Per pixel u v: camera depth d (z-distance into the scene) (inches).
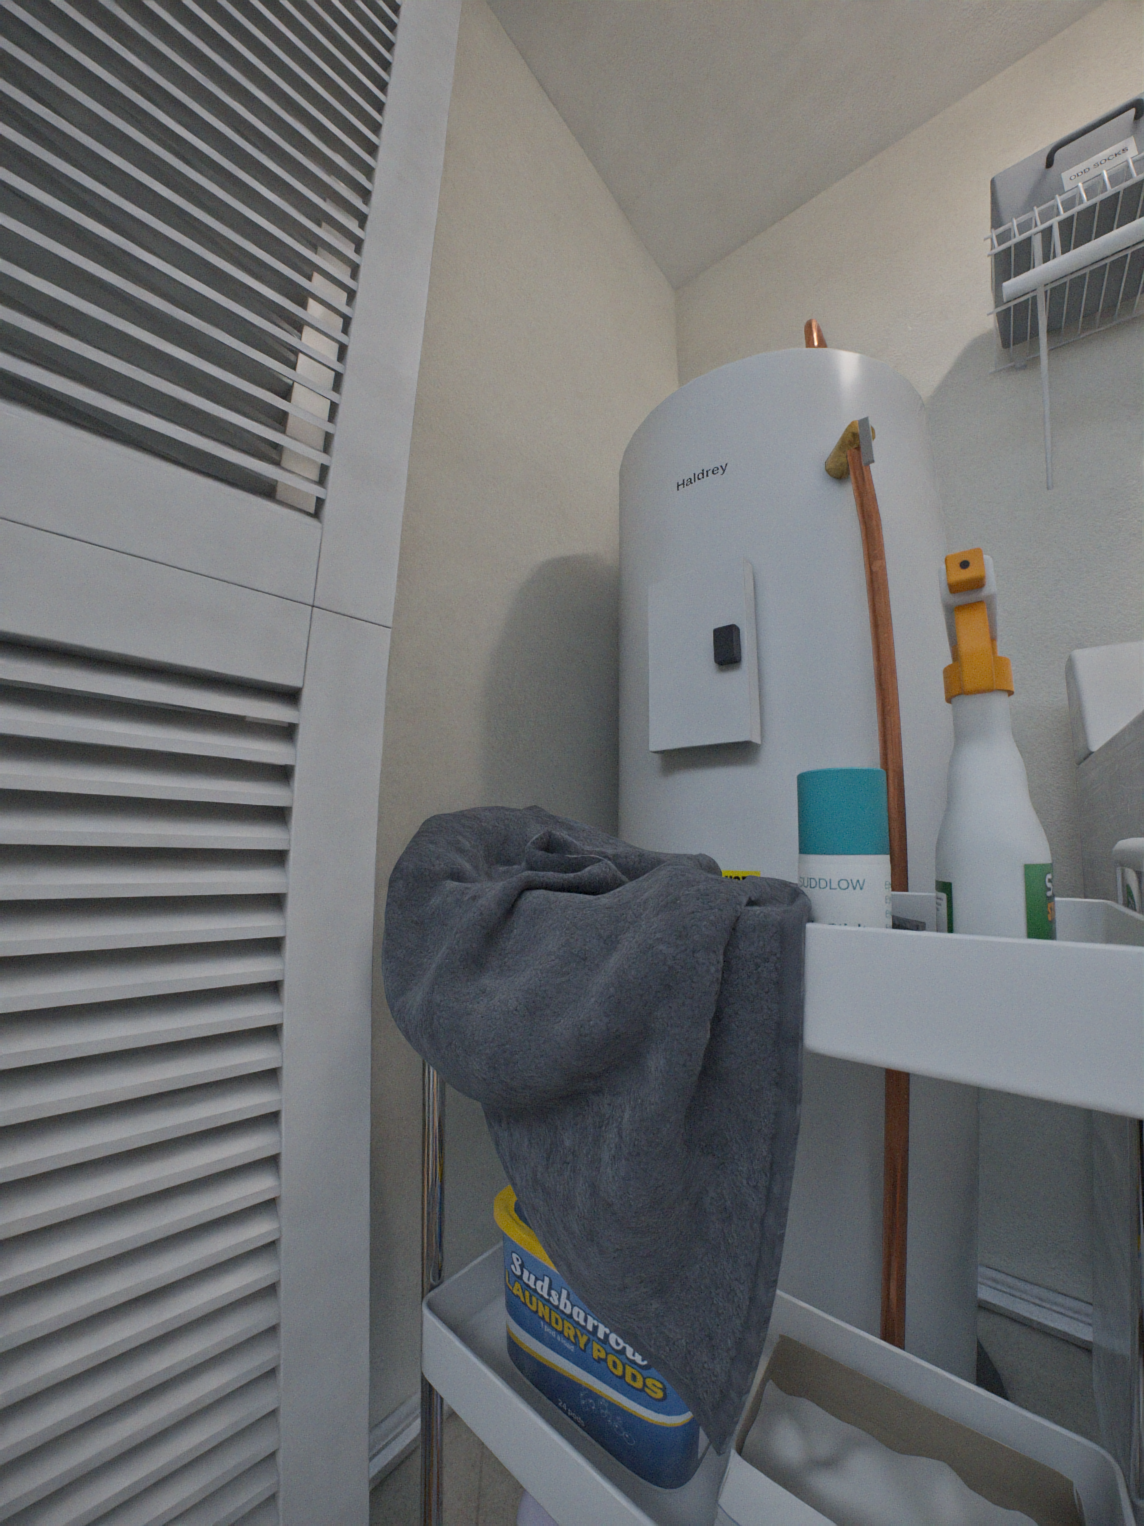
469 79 31.96
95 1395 8.44
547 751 34.40
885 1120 18.48
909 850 21.05
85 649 9.51
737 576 22.03
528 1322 13.05
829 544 22.54
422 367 27.98
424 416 27.98
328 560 12.94
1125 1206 18.90
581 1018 9.16
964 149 37.59
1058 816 31.41
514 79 35.81
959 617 9.49
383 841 24.93
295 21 13.04
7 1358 7.90
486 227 32.55
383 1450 21.39
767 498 23.41
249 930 11.22
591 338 41.69
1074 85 33.01
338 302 13.49
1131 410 30.31
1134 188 23.90
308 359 17.37
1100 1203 23.42
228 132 11.55
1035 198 26.28
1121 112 23.32
